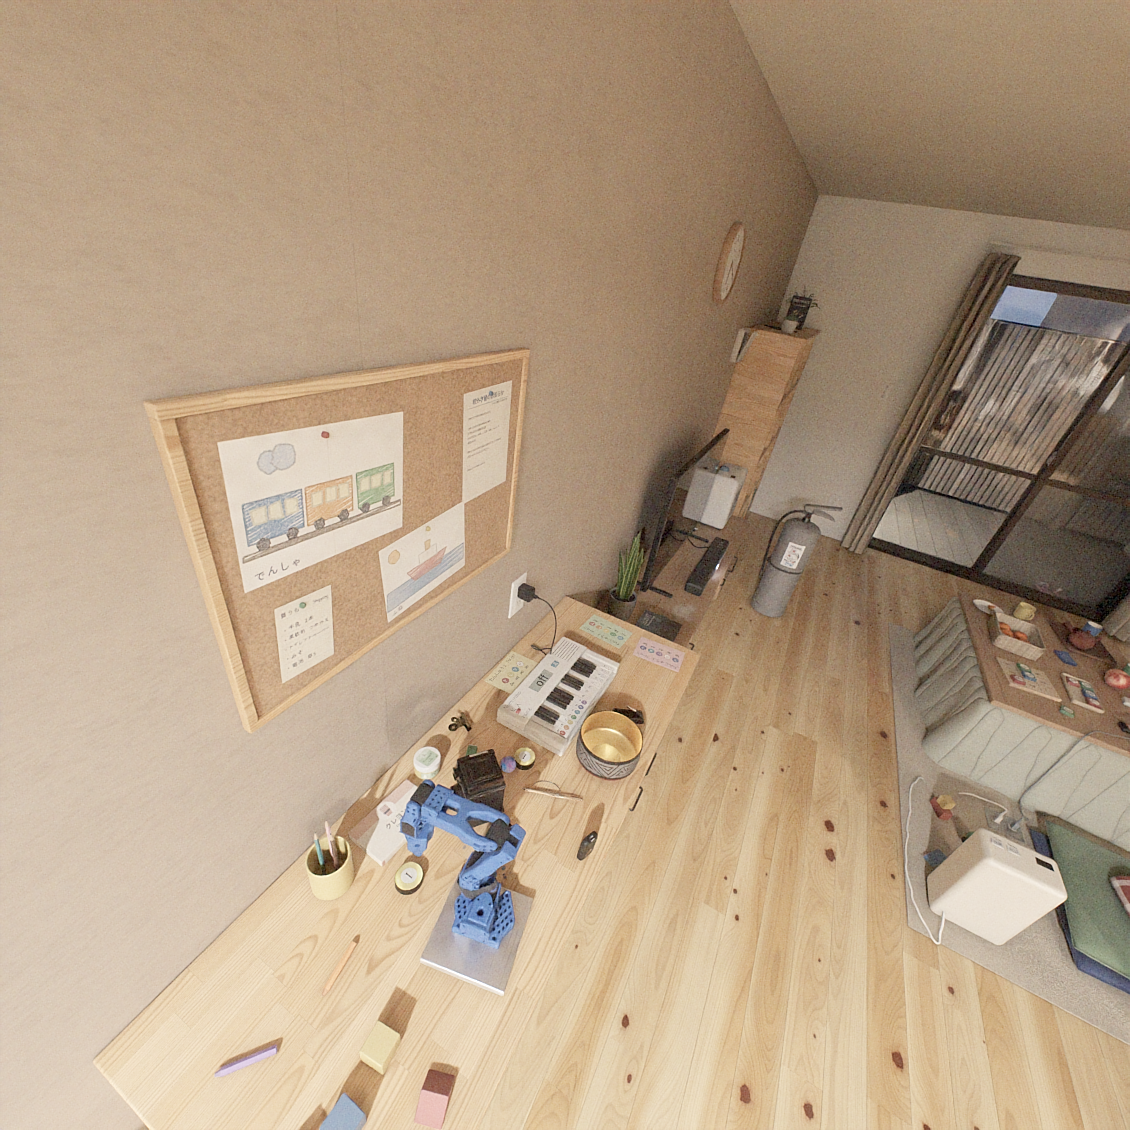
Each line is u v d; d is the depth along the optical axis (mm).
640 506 2262
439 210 684
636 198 1164
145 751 597
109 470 464
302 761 856
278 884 903
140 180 410
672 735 2251
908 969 1599
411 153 616
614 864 1738
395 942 857
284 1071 711
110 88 377
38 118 352
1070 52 1168
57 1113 678
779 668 2755
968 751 2257
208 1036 729
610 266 1174
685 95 1189
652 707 1396
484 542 1104
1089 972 1637
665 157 1216
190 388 498
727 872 1773
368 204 591
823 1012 1470
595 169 975
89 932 620
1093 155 1797
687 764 2132
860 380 3758
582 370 1246
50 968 593
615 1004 1414
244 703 678
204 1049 718
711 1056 1351
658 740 1302
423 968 833
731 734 2308
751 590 3399
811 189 3107
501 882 961
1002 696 2173
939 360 3388
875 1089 1344
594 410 1403
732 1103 1280
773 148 2020
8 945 541
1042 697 2209
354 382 644
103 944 644
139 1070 692
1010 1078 1407
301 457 621
